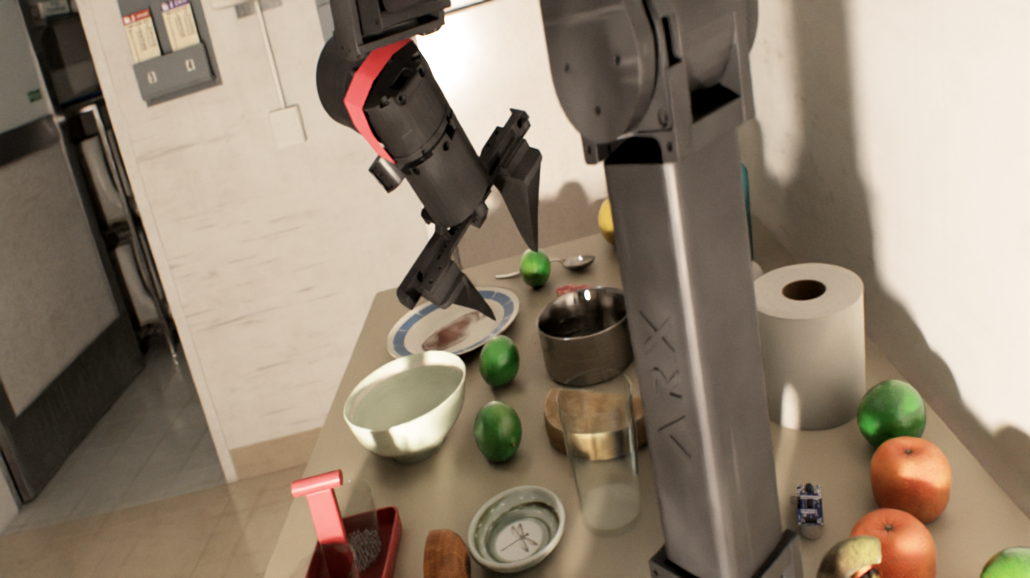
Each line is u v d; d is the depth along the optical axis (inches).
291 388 94.14
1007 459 23.69
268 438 96.31
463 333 42.48
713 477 13.76
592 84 12.10
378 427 34.28
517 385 36.12
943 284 26.34
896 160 28.52
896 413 24.57
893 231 29.76
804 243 40.75
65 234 125.51
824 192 36.64
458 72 57.90
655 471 15.06
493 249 62.27
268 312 91.00
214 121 83.98
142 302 149.39
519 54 57.49
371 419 34.40
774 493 14.89
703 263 12.78
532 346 39.26
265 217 87.37
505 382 35.69
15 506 104.88
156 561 87.07
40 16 131.11
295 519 31.37
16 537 99.87
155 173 85.78
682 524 14.87
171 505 97.12
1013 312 22.19
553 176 60.38
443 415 31.14
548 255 50.15
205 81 80.96
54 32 141.12
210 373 93.50
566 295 37.94
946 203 25.26
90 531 96.51
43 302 117.28
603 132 12.24
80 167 141.48
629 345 34.67
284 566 28.87
